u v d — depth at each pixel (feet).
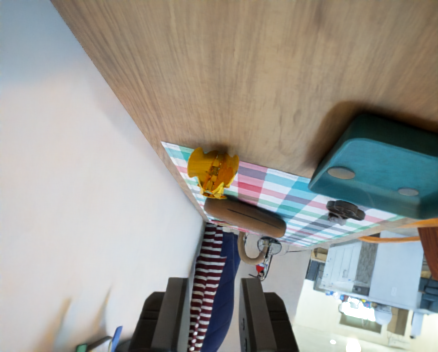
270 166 1.057
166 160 1.367
